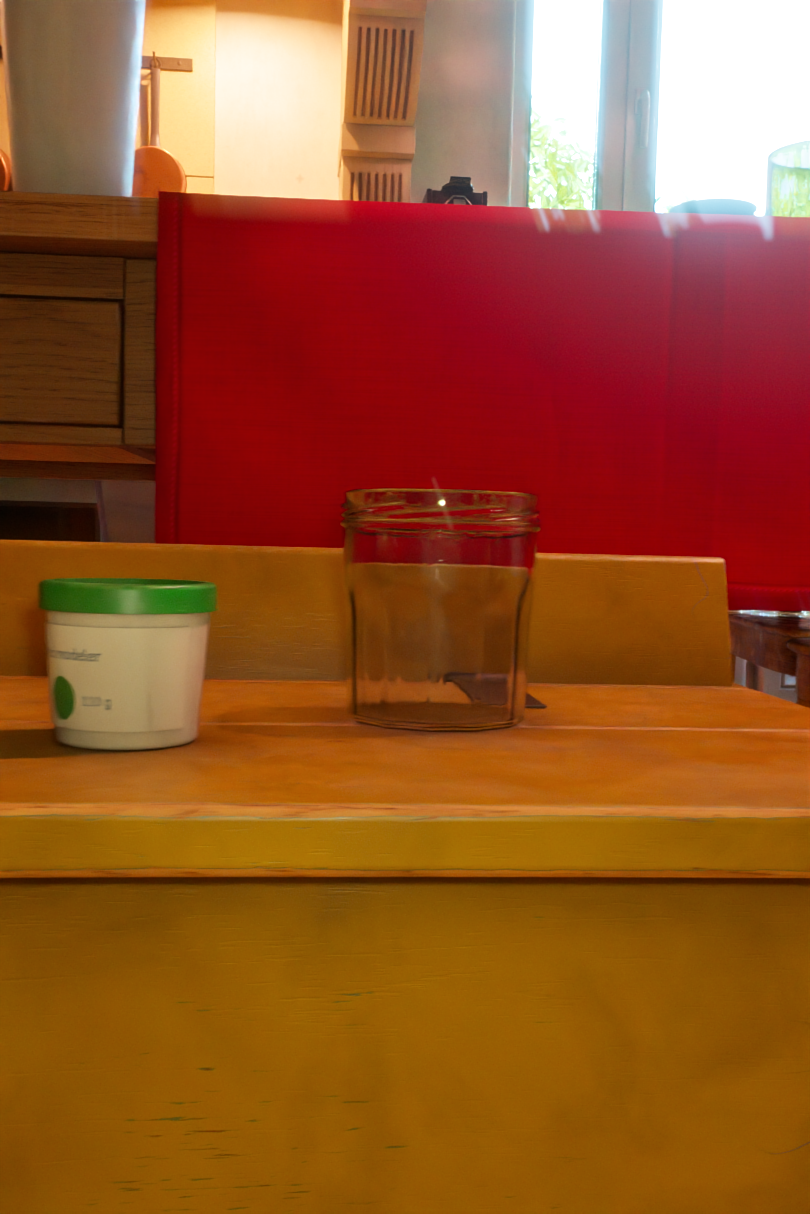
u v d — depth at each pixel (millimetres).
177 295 808
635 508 833
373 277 812
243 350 812
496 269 816
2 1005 383
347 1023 393
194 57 2841
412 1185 398
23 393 854
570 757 446
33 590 662
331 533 822
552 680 678
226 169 2881
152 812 353
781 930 404
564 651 682
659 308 825
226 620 669
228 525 819
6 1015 383
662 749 469
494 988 396
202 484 816
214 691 607
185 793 368
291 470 818
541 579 690
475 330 817
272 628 670
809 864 371
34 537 2789
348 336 813
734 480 834
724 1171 407
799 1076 407
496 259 816
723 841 368
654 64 3225
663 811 367
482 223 816
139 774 395
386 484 821
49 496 2166
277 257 808
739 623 1453
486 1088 398
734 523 837
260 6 2867
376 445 819
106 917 384
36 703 551
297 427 816
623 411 829
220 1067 390
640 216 822
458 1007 396
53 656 440
